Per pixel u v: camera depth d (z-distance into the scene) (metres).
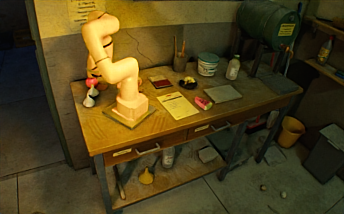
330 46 1.769
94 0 1.121
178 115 1.174
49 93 1.361
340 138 1.795
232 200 1.756
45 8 1.025
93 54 0.878
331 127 1.905
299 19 1.397
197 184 1.848
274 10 1.354
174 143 1.230
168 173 1.613
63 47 1.189
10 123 2.111
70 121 1.498
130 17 1.277
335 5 1.731
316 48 1.990
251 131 2.378
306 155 2.229
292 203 1.768
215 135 2.334
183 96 1.311
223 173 1.819
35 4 0.990
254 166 2.057
